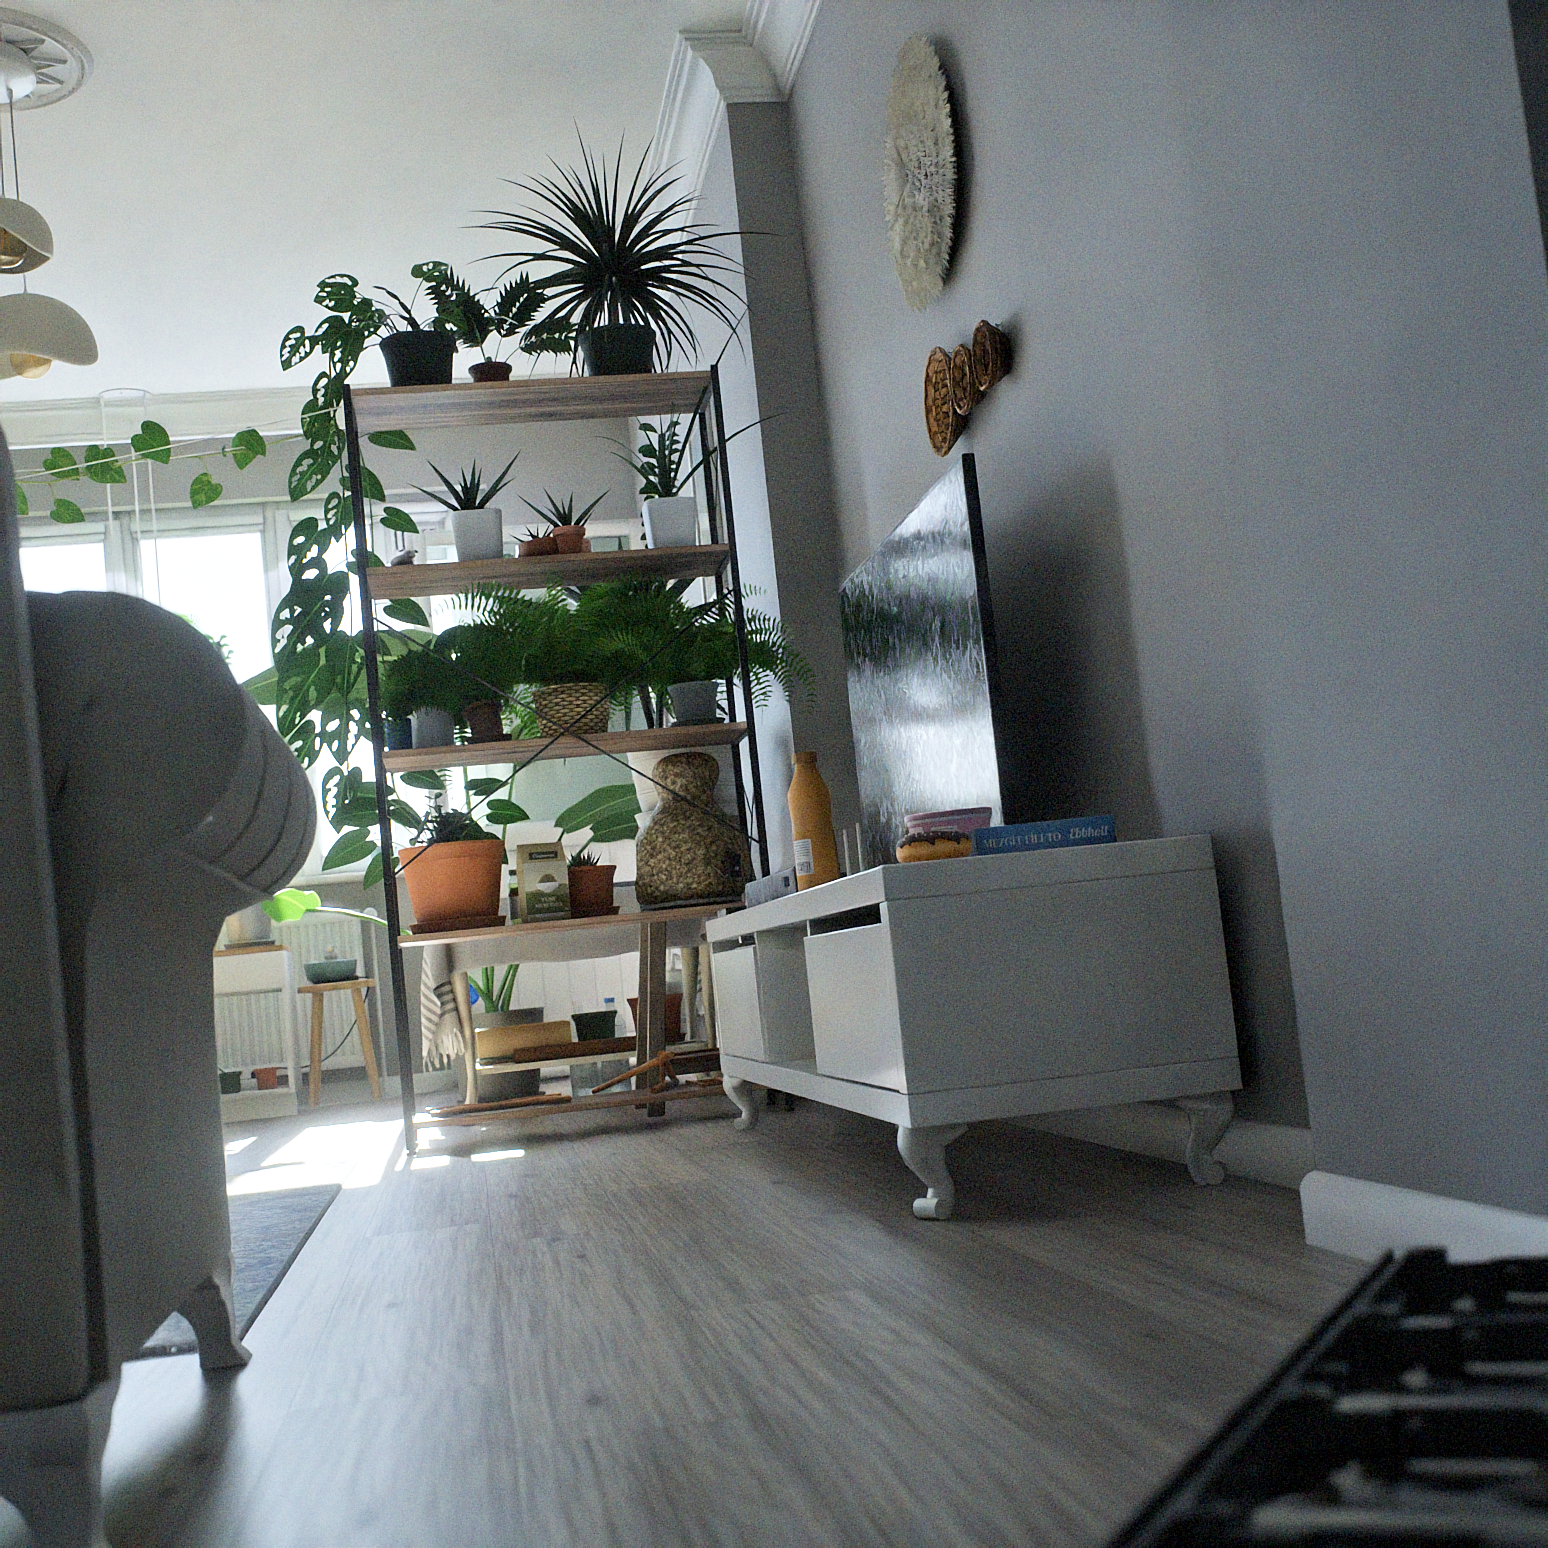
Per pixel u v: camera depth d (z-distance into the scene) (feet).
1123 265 9.306
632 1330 6.465
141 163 17.730
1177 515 8.911
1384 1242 6.202
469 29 15.903
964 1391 5.077
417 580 15.725
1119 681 9.862
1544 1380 2.749
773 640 16.197
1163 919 8.501
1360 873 6.252
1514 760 5.293
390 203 19.188
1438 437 5.540
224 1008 24.558
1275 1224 7.276
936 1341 5.762
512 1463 4.808
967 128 11.626
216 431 24.636
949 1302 6.373
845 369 15.463
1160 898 8.509
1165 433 8.967
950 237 11.833
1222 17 6.717
